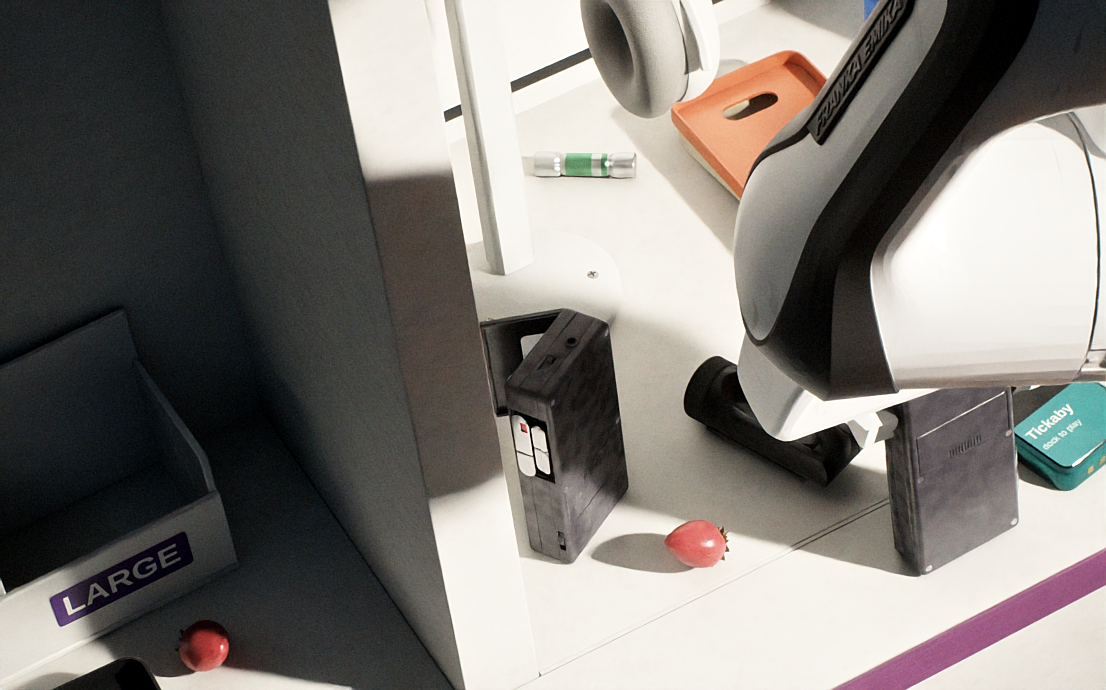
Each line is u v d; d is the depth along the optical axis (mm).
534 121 1557
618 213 1501
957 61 841
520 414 1282
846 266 946
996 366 987
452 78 1526
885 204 911
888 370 983
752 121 1515
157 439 1402
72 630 1347
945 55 845
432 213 1093
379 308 1128
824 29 1575
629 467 1383
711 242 1477
